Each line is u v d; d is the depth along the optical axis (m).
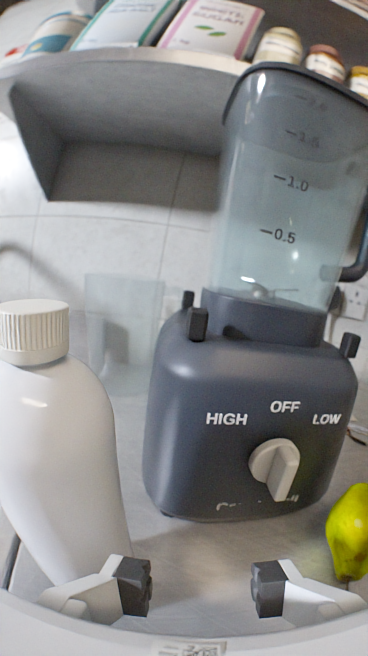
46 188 0.337
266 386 0.178
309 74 0.118
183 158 0.424
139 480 0.242
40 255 0.400
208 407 0.172
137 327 0.523
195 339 0.174
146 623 0.107
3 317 0.054
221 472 0.187
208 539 0.195
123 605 0.053
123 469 0.249
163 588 0.139
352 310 0.656
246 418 0.180
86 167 0.367
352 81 0.230
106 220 0.426
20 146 0.282
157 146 0.398
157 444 0.187
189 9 0.117
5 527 0.123
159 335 0.230
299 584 0.062
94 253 0.441
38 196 0.351
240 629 0.119
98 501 0.080
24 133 0.192
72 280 0.444
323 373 0.197
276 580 0.066
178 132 0.339
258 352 0.183
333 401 0.202
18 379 0.060
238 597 0.146
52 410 0.064
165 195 0.444
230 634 0.114
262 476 0.187
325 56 0.196
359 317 0.671
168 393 0.173
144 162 0.404
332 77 0.215
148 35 0.130
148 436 0.199
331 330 0.668
